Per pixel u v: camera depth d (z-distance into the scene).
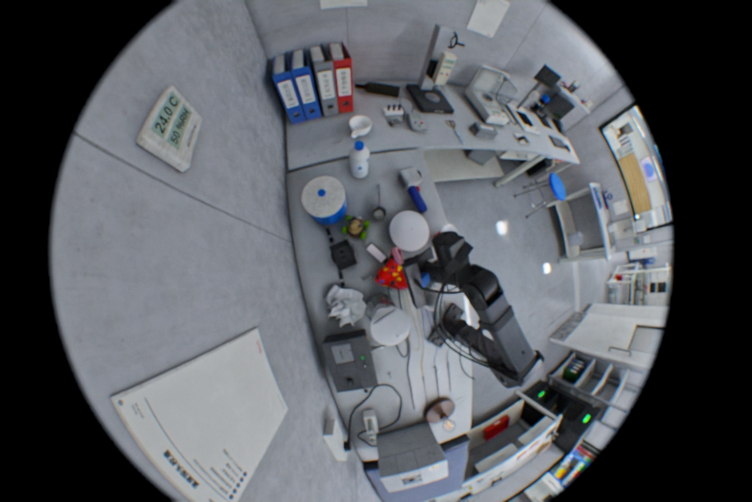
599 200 0.766
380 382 0.621
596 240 1.040
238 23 0.177
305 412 0.354
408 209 0.705
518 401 1.139
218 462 0.070
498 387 1.319
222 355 0.190
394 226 0.652
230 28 0.158
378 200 0.673
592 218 1.062
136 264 0.092
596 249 1.029
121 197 0.070
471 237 1.514
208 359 0.160
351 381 0.525
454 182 1.578
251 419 0.176
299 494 0.126
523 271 1.480
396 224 0.650
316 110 0.706
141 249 0.102
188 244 0.184
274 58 0.468
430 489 0.441
